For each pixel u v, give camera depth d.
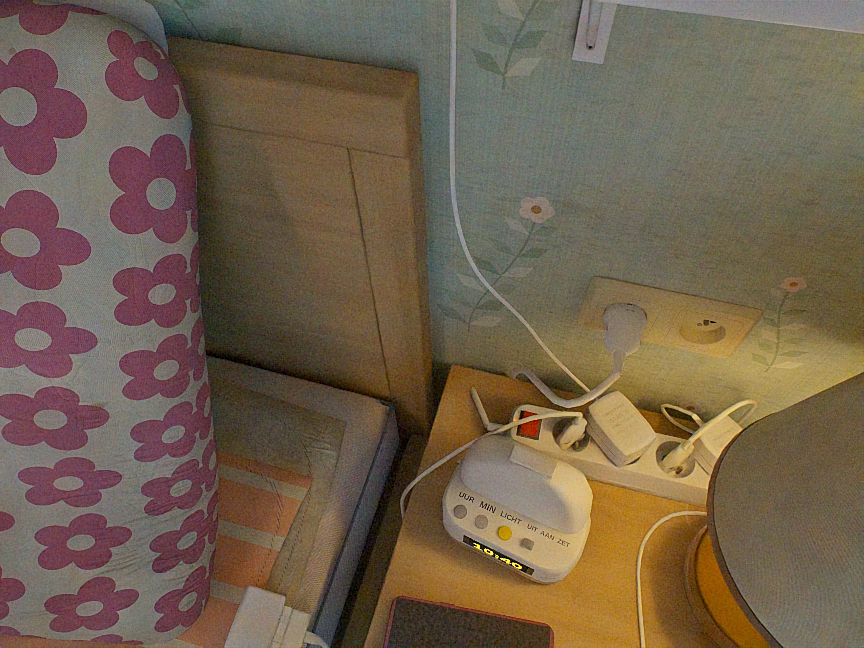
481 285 0.609
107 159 0.386
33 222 0.388
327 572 0.653
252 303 0.685
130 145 0.388
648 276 0.529
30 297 0.403
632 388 0.685
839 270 0.463
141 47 0.380
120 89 0.377
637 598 0.574
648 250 0.504
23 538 0.493
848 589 0.305
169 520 0.536
